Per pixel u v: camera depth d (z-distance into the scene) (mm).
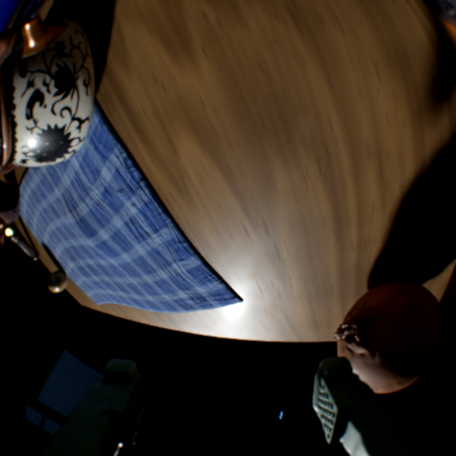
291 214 113
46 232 247
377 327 84
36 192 189
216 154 105
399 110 65
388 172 82
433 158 69
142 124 105
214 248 147
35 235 281
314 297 149
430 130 63
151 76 87
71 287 377
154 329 2763
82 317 1871
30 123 63
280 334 200
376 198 92
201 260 157
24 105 54
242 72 77
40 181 172
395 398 2012
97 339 1961
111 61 84
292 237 122
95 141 119
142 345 2507
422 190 80
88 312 1957
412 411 1530
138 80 89
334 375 73
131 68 86
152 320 290
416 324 69
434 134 63
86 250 221
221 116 92
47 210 204
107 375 68
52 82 59
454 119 52
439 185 74
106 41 76
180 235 148
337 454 1621
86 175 142
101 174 136
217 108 90
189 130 101
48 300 1159
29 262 1458
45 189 177
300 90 75
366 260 115
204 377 2893
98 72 90
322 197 102
